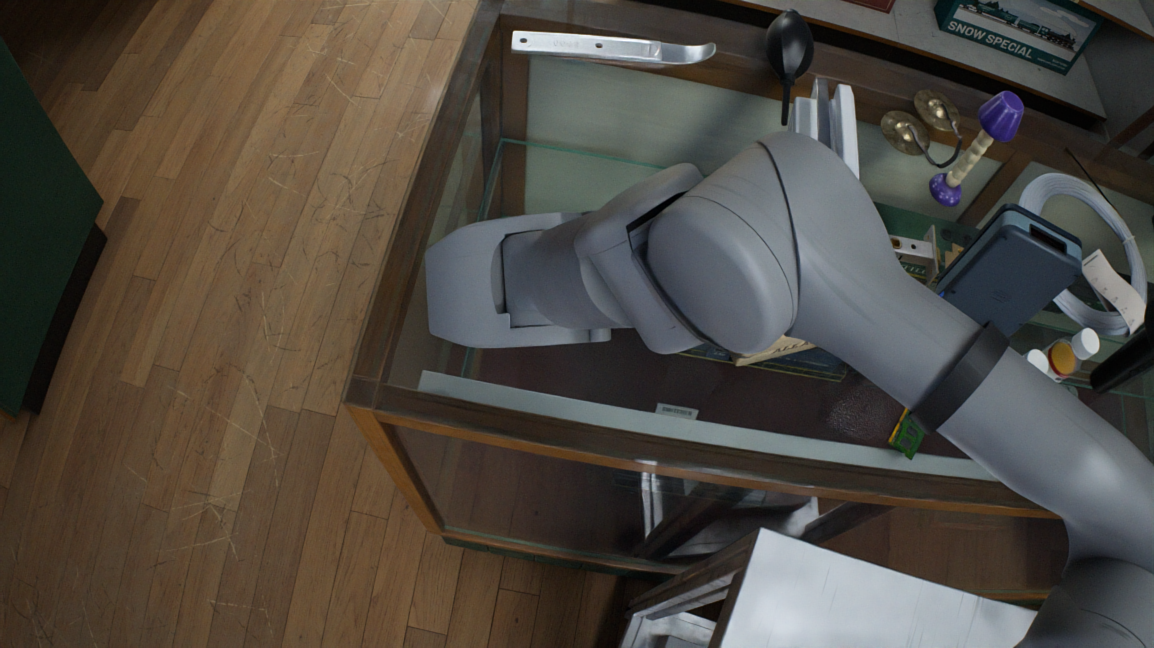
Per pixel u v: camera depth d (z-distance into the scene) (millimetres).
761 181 267
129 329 1601
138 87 1950
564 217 475
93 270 1657
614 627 1417
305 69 2011
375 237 1775
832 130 662
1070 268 487
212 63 2006
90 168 1804
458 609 1407
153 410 1519
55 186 1414
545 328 470
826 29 2182
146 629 1289
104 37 2049
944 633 623
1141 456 202
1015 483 218
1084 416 207
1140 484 195
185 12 2110
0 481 1373
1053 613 225
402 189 1844
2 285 1266
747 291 256
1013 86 2176
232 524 1429
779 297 257
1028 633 234
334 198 1817
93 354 1560
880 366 247
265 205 1792
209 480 1465
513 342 476
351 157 1878
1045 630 222
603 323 397
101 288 1642
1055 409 210
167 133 1876
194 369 1577
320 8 2134
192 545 1394
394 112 1956
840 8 2160
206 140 1872
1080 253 489
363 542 1448
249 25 2088
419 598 1408
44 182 1366
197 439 1503
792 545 659
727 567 724
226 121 1907
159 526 1401
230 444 1508
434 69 2038
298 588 1386
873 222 265
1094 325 701
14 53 2011
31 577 1284
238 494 1460
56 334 1519
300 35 2075
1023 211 499
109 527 1379
